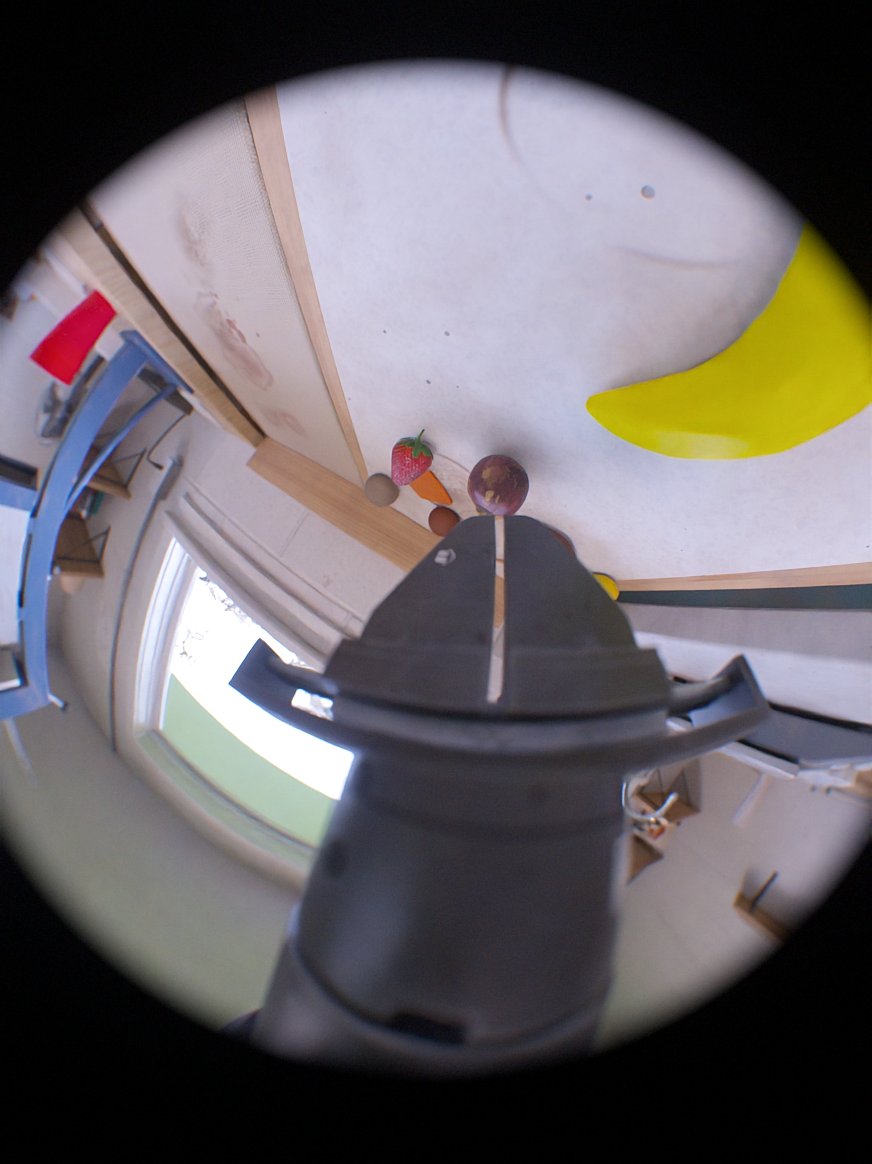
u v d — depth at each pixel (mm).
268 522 450
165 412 407
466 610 62
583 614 54
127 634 351
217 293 58
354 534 450
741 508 51
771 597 58
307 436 319
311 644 433
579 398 80
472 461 183
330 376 155
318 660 404
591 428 90
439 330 81
